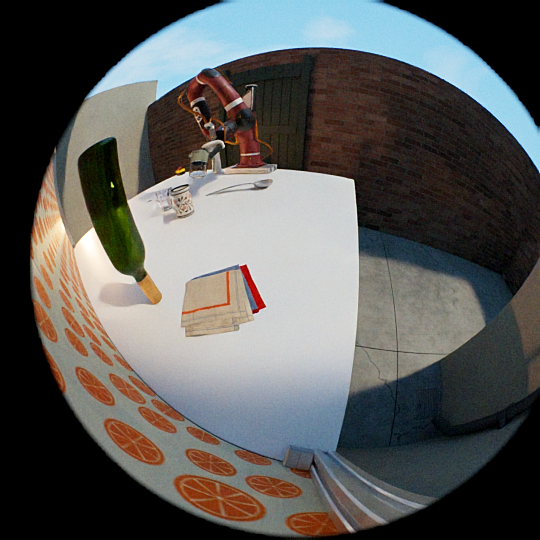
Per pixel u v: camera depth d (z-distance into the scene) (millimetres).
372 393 729
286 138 1597
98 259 311
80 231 925
